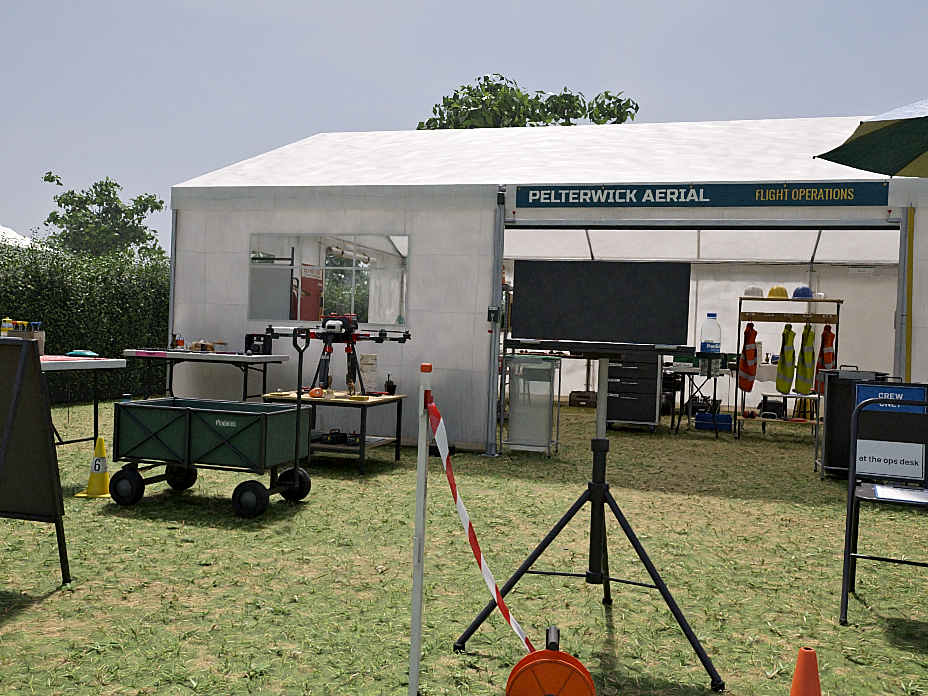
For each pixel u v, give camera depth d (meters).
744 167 7.013
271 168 8.463
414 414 7.187
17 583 3.175
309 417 4.834
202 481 5.352
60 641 2.621
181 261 7.796
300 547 3.834
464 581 3.405
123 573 3.344
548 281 2.591
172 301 7.796
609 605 3.133
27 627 2.730
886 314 11.667
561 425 9.654
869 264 11.714
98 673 2.394
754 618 3.098
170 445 4.504
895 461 5.495
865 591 3.509
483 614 2.665
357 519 4.399
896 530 4.711
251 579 3.265
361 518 4.413
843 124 8.592
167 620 2.819
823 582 3.547
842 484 6.220
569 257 12.881
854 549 3.405
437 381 7.130
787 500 5.443
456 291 7.080
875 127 3.571
